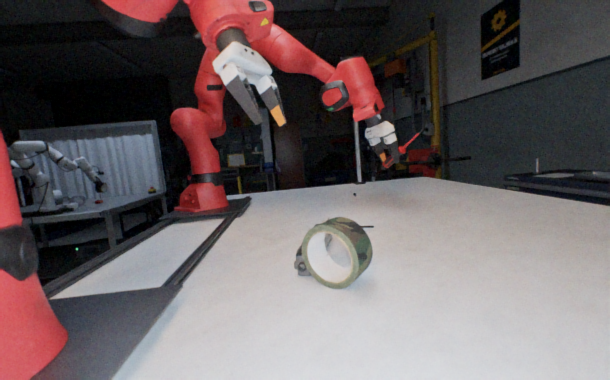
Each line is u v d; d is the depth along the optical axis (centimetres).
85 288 48.5
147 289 40.2
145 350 30.7
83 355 27.0
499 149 245.3
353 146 734.9
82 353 27.3
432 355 26.3
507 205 79.6
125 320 32.5
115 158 330.9
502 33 229.8
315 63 91.7
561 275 38.7
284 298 39.2
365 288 39.9
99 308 35.9
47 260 274.6
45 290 44.8
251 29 46.9
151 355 29.8
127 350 27.1
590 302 32.2
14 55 496.2
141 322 31.8
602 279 36.8
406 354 26.7
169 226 91.4
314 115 745.3
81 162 240.7
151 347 31.1
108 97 693.7
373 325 31.5
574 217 63.5
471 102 274.7
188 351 29.9
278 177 559.3
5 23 391.8
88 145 326.0
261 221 86.8
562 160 191.2
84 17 394.5
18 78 612.4
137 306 35.5
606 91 161.9
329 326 32.0
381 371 25.0
